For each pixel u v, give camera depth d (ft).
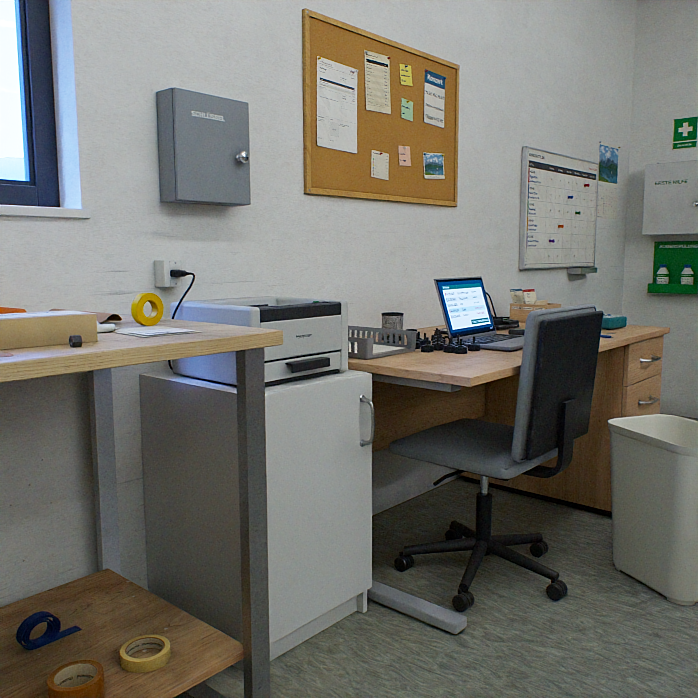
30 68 5.826
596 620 6.591
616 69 14.153
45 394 5.779
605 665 5.869
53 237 5.722
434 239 9.812
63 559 6.018
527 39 11.327
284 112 7.507
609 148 14.207
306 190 7.787
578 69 12.834
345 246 8.419
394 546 8.277
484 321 8.399
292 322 5.847
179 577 6.298
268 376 5.683
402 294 9.356
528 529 8.775
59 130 5.994
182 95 6.188
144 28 6.184
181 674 4.556
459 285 8.159
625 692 5.507
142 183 6.294
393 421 8.549
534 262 11.964
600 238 14.244
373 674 5.754
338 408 6.118
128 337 4.221
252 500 4.668
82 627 5.136
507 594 7.100
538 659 5.959
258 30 7.149
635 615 6.679
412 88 9.089
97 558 6.122
